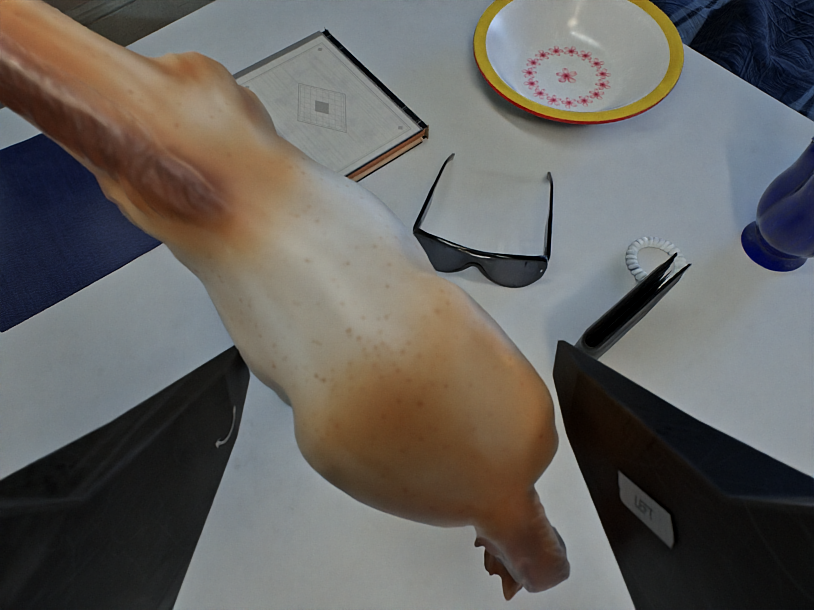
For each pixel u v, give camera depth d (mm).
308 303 103
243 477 427
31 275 512
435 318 101
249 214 104
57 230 534
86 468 78
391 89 609
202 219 102
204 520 107
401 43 641
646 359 461
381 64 626
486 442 103
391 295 102
